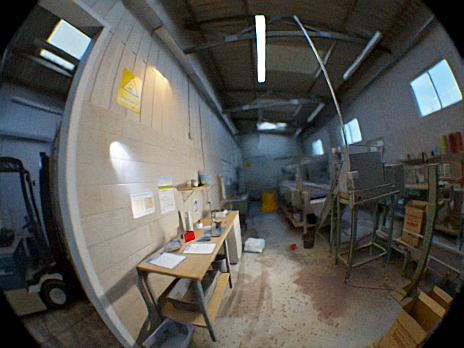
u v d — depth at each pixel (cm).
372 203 297.3
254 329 96.6
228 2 178.2
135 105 119.7
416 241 73.3
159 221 143.1
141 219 117.5
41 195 90.3
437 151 94.1
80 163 64.8
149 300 94.7
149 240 121.6
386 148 271.4
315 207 273.2
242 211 439.9
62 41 92.5
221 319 115.0
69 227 52.7
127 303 71.3
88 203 68.1
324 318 86.0
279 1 159.5
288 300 130.4
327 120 602.2
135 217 110.3
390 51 138.4
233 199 454.2
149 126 143.8
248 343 79.3
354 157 138.4
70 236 52.9
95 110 75.2
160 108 165.4
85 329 47.9
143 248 111.1
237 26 247.8
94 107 73.9
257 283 176.5
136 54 111.2
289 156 1091.3
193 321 89.6
